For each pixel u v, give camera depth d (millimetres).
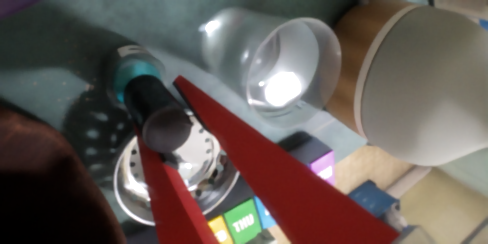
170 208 110
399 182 2191
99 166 193
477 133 164
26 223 156
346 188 1898
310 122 267
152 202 115
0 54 141
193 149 207
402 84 174
